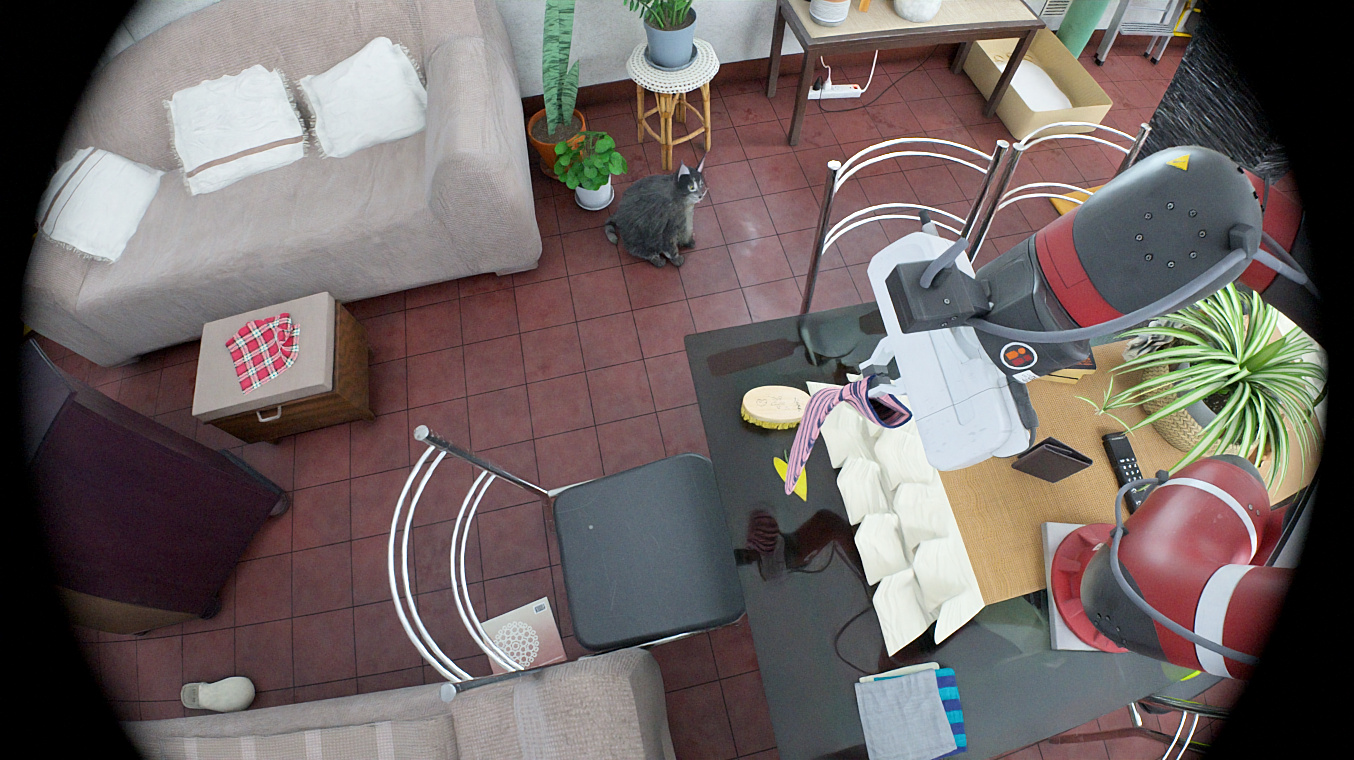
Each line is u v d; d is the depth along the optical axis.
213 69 1.599
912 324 0.352
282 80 1.688
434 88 1.672
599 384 1.871
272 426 1.643
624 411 1.827
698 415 1.816
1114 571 0.467
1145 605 0.397
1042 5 2.402
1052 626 0.834
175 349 1.972
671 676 1.494
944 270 0.337
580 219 2.174
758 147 2.319
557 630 1.545
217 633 1.539
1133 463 0.934
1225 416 0.799
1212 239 0.277
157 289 1.553
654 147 2.331
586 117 2.420
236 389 1.503
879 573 0.890
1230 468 0.556
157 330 1.716
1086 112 2.236
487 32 1.757
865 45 1.946
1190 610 0.442
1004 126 2.368
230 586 1.601
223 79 1.624
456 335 1.964
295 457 1.781
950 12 1.969
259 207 1.667
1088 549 0.849
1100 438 0.974
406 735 1.029
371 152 1.748
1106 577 0.548
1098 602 0.550
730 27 2.262
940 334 0.452
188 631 1.539
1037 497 0.933
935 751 0.766
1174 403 0.823
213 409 1.478
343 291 1.807
